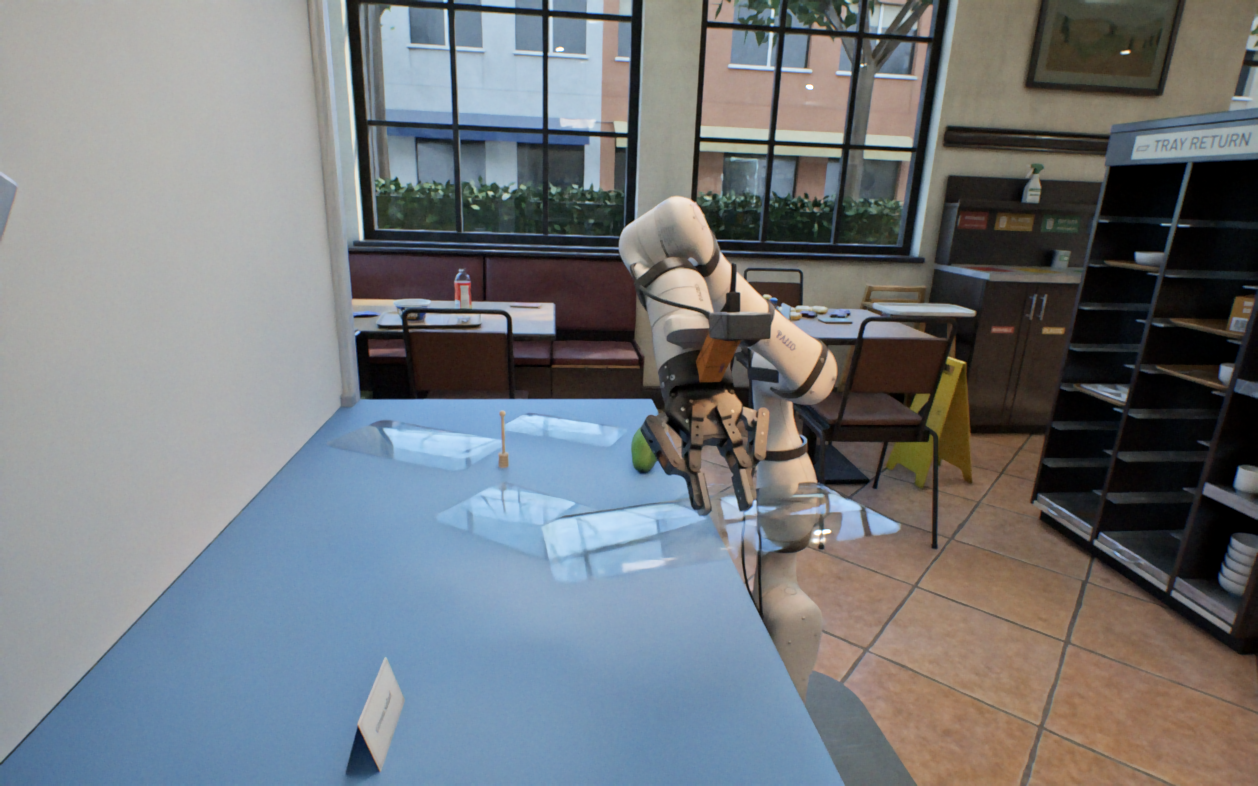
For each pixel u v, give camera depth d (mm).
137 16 797
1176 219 2161
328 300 1494
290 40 1273
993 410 3775
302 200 1335
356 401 1611
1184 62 3859
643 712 685
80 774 589
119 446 763
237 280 1055
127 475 778
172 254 872
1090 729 1695
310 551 959
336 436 1396
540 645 780
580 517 1090
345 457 1291
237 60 1055
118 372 762
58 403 668
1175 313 2253
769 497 1016
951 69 3723
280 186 1225
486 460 1304
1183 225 2141
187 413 908
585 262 3735
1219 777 1566
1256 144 1903
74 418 691
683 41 3527
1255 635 1976
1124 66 3814
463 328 2626
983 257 4030
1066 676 1885
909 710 1735
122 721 648
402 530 1027
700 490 639
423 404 1622
